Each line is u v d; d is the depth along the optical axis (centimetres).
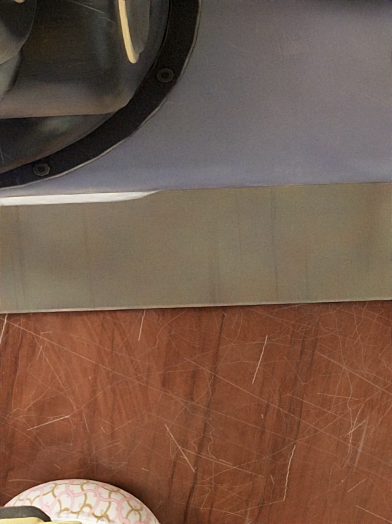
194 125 30.2
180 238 49.5
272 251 49.6
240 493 53.6
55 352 52.2
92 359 52.3
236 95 30.0
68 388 52.6
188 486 53.6
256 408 52.7
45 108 20.1
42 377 52.5
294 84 29.9
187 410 52.7
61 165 30.3
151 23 24.6
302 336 51.9
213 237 49.5
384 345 51.9
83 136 28.3
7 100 19.7
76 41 18.3
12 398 52.8
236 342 52.0
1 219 49.5
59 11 18.0
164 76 29.7
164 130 30.2
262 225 49.4
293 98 30.0
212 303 50.1
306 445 53.0
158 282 50.0
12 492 53.8
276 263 49.7
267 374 52.3
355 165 30.4
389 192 48.9
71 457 53.4
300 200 49.1
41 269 50.0
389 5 29.4
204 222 49.4
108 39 18.5
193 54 29.8
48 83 19.2
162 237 49.5
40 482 53.7
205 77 29.9
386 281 49.8
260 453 53.1
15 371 52.5
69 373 52.5
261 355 52.1
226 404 52.6
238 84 29.9
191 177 30.6
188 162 30.4
